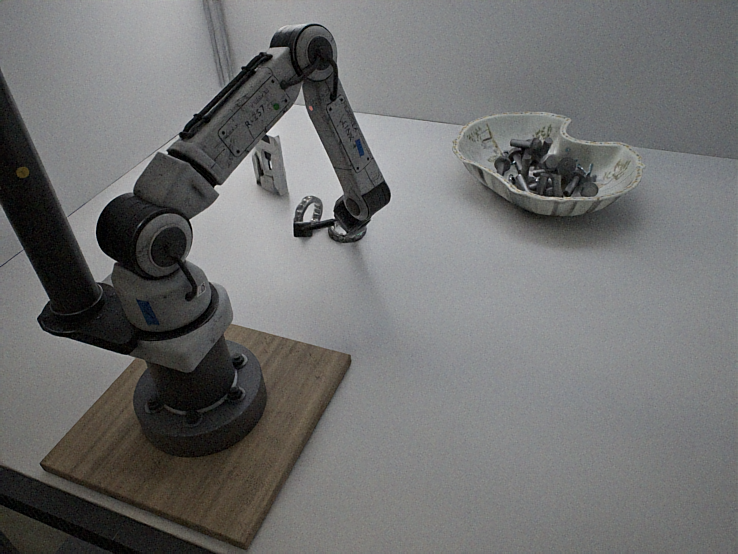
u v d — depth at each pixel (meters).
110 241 0.634
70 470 0.776
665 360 0.891
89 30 1.234
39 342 0.988
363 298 1.030
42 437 0.842
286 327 0.985
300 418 0.821
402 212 1.224
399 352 0.930
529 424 0.817
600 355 0.905
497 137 1.348
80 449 0.800
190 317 0.693
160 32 1.420
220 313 0.725
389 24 1.421
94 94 1.278
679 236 1.117
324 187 1.314
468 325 0.968
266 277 1.087
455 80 1.444
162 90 1.465
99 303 0.717
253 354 0.854
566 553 0.682
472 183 1.295
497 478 0.758
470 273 1.066
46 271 0.662
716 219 1.151
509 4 1.297
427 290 1.037
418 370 0.901
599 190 1.210
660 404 0.831
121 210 0.634
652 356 0.898
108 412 0.845
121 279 0.670
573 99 1.368
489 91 1.430
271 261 1.122
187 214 0.665
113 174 1.372
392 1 1.386
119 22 1.302
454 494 0.744
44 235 0.636
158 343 0.684
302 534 0.715
